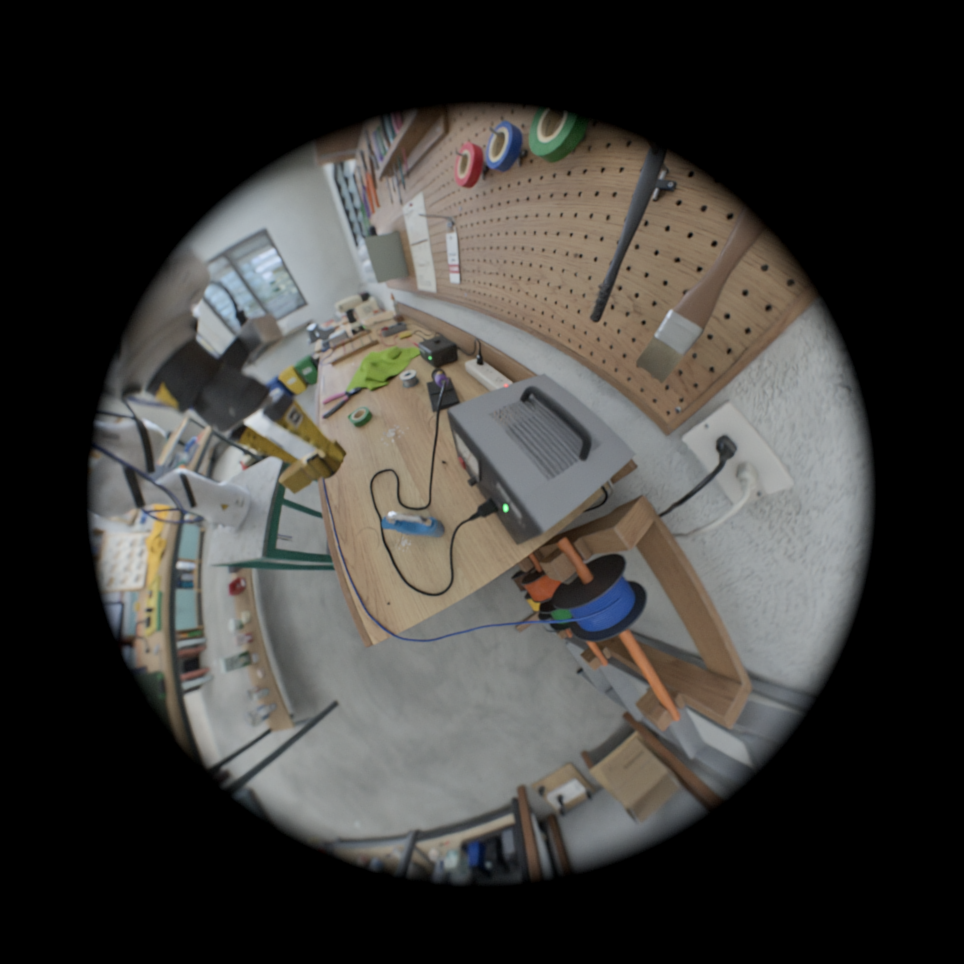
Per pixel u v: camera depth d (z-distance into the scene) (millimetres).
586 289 152
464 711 696
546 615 639
